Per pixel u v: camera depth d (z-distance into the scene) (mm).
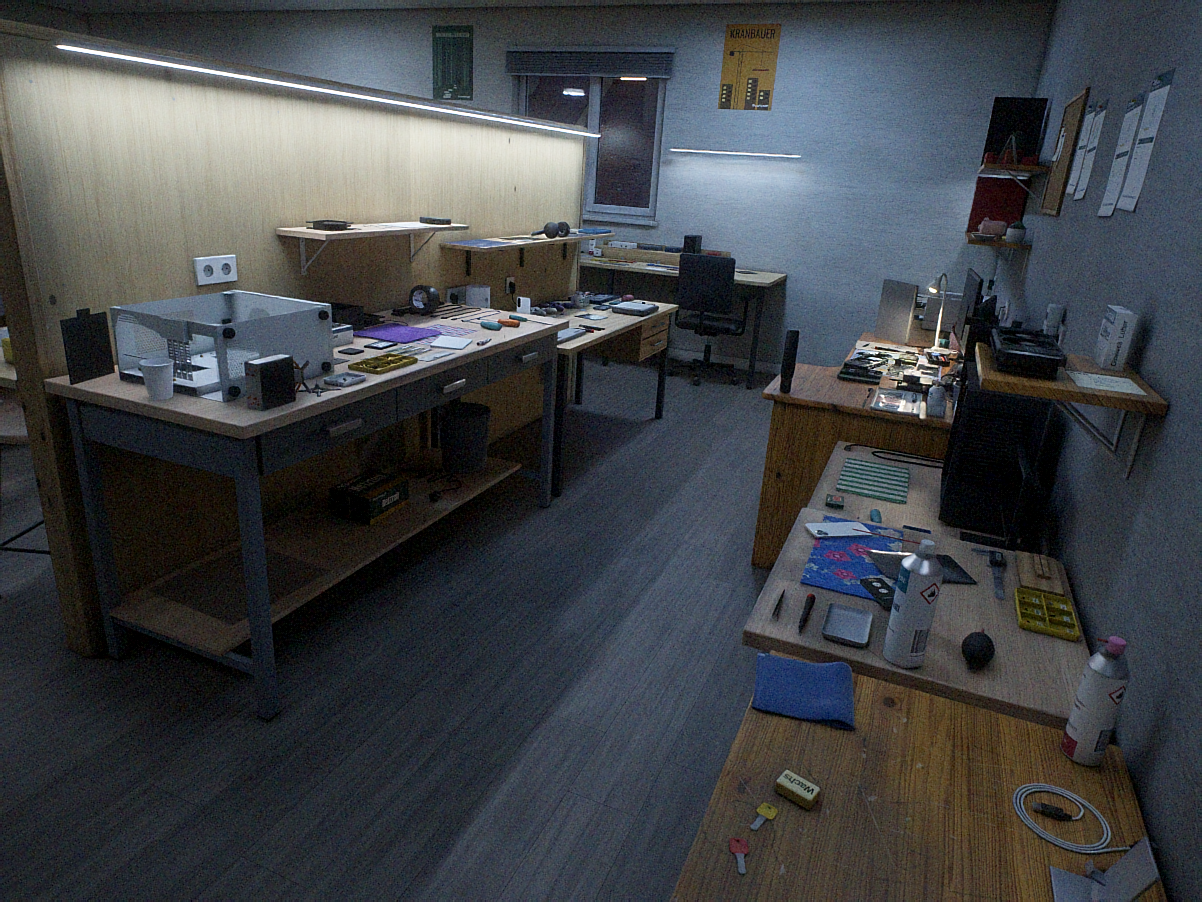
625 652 2593
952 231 5709
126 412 2051
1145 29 2070
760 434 4931
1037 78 5255
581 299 4538
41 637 2469
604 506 3715
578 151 4783
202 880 1689
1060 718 1226
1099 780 1077
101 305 2211
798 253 6176
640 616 2810
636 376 6145
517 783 2012
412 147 3333
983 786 1052
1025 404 2028
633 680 2452
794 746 1103
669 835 1884
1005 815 1005
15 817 1813
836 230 6018
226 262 2558
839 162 5876
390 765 2044
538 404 4922
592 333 3876
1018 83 5304
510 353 3044
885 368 3531
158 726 2126
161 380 1971
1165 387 1312
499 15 6588
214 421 1874
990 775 1073
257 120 2580
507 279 4256
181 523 2599
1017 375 1403
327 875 1720
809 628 1419
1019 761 1103
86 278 2157
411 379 2419
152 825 1816
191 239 2436
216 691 2277
